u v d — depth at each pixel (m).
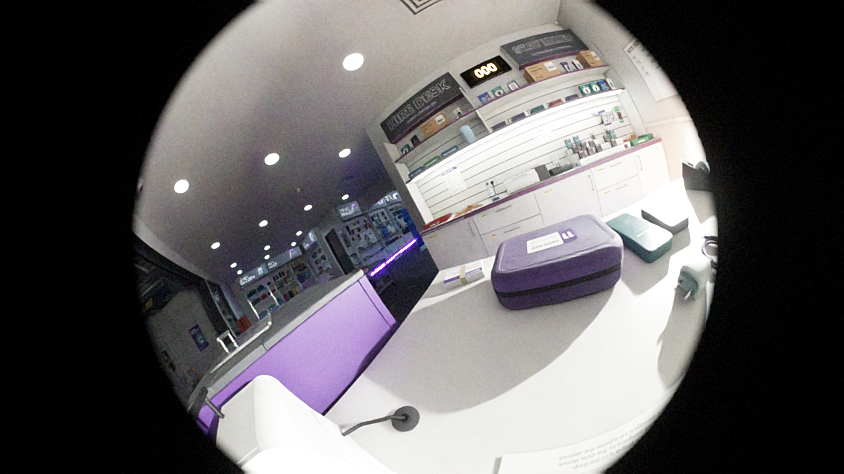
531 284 0.162
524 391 0.086
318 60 0.601
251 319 3.863
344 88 1.102
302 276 6.380
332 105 1.251
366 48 0.714
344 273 6.054
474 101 1.339
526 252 0.201
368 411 0.120
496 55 0.950
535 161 1.340
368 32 0.538
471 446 0.056
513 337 0.153
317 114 1.243
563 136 1.077
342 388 0.168
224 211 1.224
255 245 3.079
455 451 0.055
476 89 1.275
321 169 2.451
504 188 1.608
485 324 0.198
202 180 0.550
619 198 0.722
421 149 1.767
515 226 1.315
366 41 0.632
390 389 0.151
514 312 0.188
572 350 0.091
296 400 0.078
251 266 4.124
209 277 1.667
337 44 0.537
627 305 0.073
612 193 0.754
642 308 0.053
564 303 0.146
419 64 1.165
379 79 1.206
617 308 0.082
